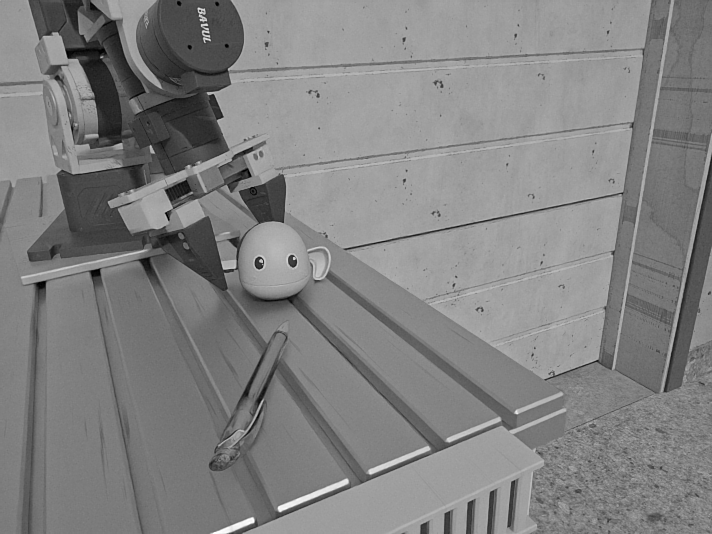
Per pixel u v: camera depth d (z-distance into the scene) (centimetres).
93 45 51.1
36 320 42.9
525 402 29.5
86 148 96.6
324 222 122.0
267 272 40.3
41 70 51.7
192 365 36.4
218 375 33.0
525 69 133.0
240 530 22.7
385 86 118.1
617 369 179.2
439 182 132.4
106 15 35.3
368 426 28.1
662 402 163.3
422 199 131.7
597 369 180.9
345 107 115.6
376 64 115.9
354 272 47.2
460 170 134.0
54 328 39.5
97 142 53.2
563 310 168.0
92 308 42.4
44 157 94.2
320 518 23.1
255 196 47.5
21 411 30.4
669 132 147.7
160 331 38.5
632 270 166.7
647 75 148.8
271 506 23.9
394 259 133.7
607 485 133.9
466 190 136.8
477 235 143.0
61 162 54.5
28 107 90.9
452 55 122.9
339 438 27.5
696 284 155.2
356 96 115.9
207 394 33.3
